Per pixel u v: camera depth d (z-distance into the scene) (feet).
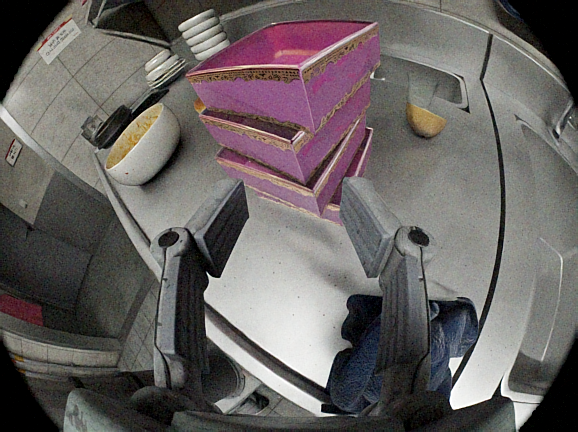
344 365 0.382
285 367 0.499
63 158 1.581
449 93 0.990
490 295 0.407
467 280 0.447
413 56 1.014
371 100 0.858
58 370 1.429
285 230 0.685
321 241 0.637
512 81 0.530
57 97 1.028
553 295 0.586
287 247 0.658
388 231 0.194
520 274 0.361
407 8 0.680
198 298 0.189
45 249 3.432
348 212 0.292
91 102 1.627
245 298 0.621
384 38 1.057
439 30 0.687
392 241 0.195
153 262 0.712
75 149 1.730
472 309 0.339
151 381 0.866
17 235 2.091
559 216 0.566
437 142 0.667
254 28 1.507
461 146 0.628
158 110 1.050
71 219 4.273
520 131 0.541
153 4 1.246
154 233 0.859
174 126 0.966
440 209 0.564
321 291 0.573
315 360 0.489
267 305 0.595
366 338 0.386
